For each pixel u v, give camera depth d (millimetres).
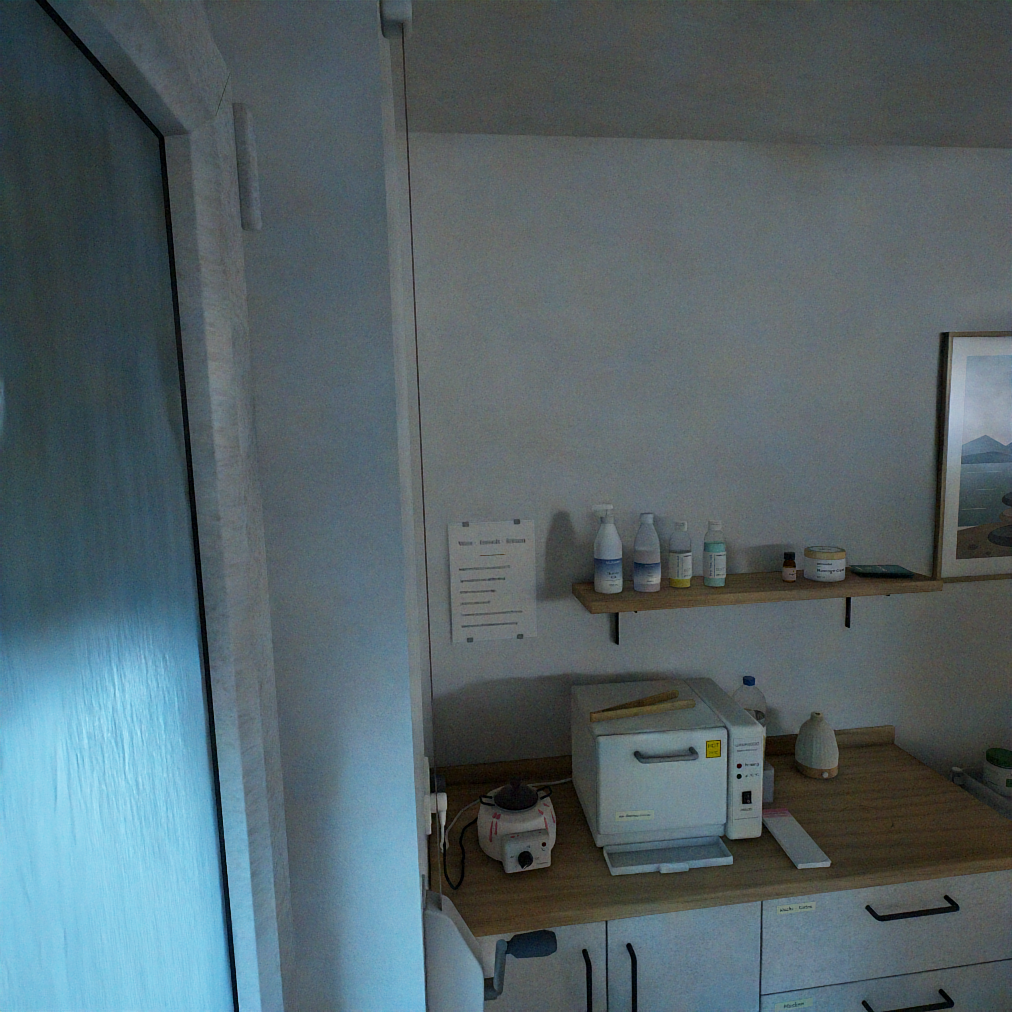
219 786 494
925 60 1345
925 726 1987
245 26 550
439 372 1679
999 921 1480
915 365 1848
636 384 1750
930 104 1538
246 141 515
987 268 1843
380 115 571
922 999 1477
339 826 640
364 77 566
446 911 774
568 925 1326
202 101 437
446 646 1764
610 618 1816
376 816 644
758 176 1729
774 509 1842
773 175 1734
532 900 1356
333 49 560
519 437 1725
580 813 1653
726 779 1487
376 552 614
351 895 650
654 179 1694
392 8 643
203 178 455
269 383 585
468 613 1753
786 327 1786
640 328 1734
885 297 1813
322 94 563
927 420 1872
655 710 1558
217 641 483
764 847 1502
